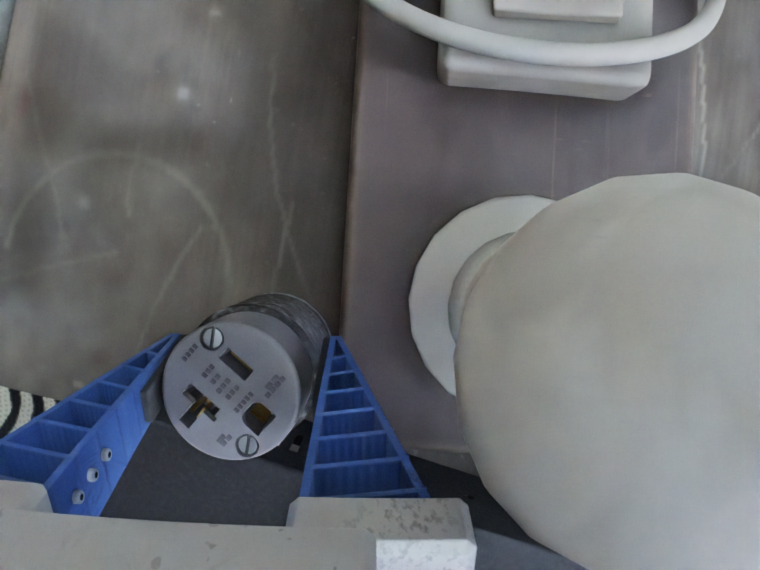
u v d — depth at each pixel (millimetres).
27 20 195
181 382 133
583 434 58
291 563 62
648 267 58
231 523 164
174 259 203
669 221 61
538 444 62
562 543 67
